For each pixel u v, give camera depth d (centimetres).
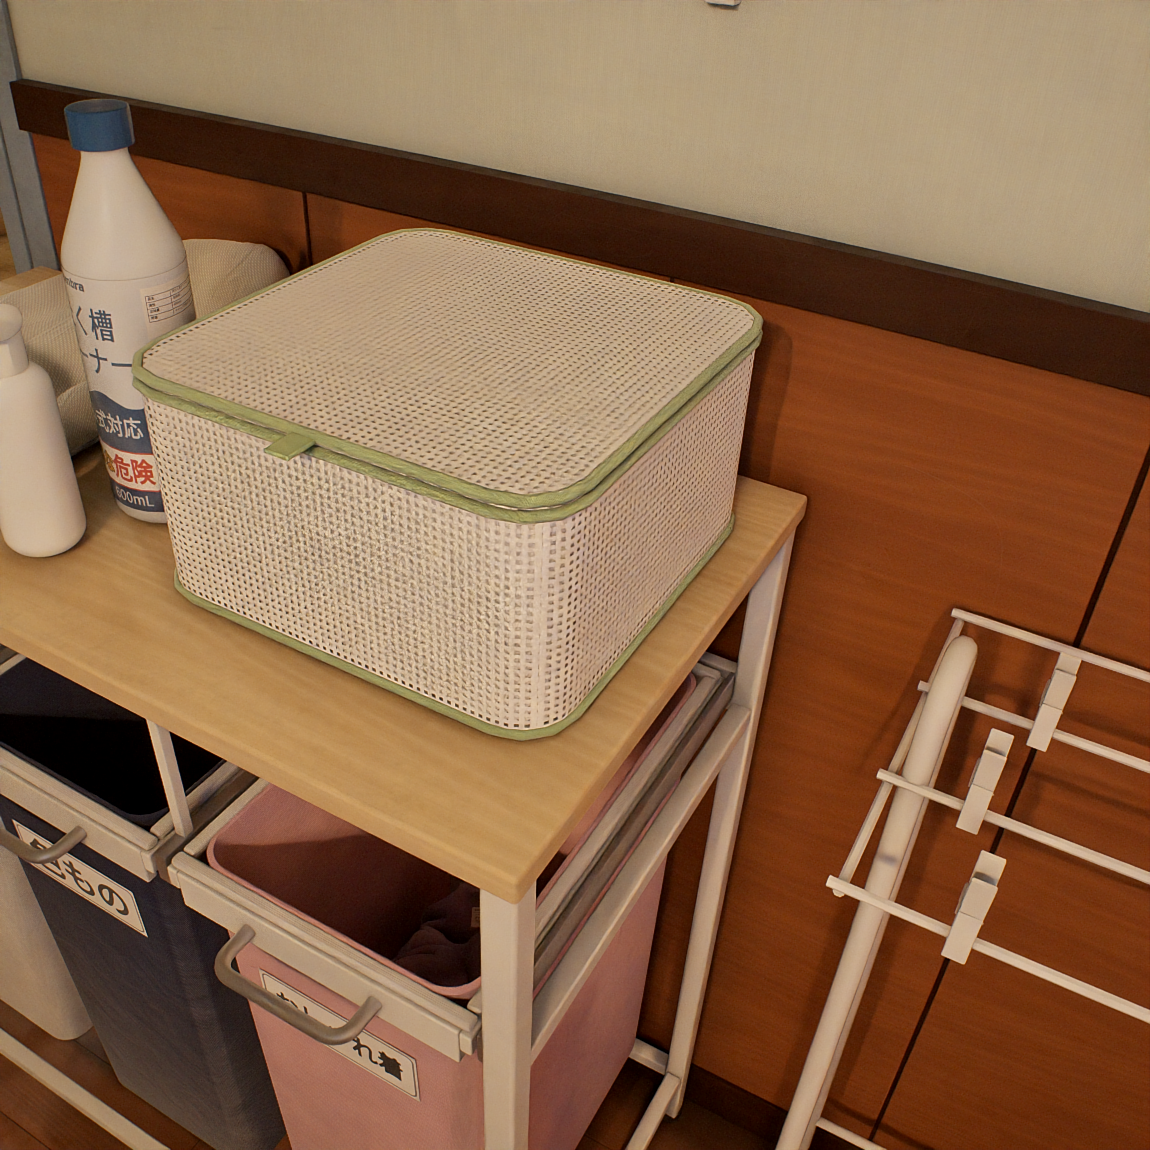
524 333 62.0
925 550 76.7
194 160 90.4
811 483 78.5
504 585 51.5
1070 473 68.8
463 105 77.5
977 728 82.0
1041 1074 97.2
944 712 57.9
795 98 66.2
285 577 58.9
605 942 69.3
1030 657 76.8
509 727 56.3
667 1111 124.0
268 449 50.9
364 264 69.7
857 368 72.4
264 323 61.8
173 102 90.6
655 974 118.5
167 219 62.9
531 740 56.7
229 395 54.7
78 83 94.8
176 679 59.2
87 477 75.3
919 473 74.0
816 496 78.9
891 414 72.9
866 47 62.7
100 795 95.2
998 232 64.3
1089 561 71.1
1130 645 72.6
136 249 60.7
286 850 78.5
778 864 100.2
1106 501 68.6
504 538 49.5
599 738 57.0
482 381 57.0
